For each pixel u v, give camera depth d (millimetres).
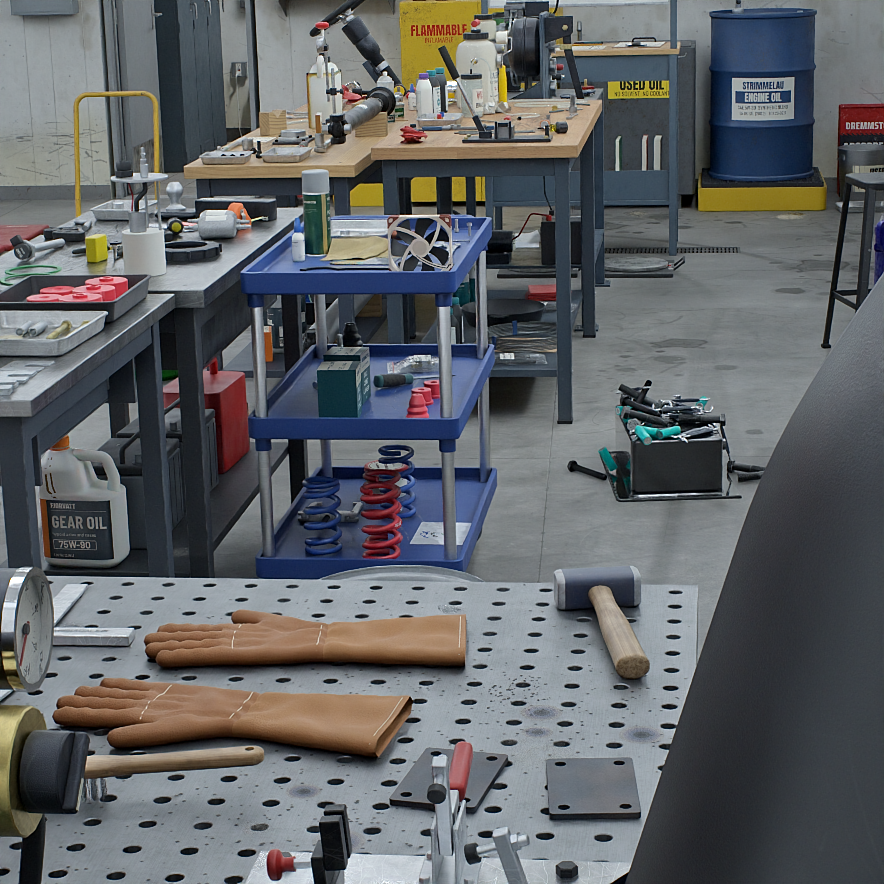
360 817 1813
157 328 4297
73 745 946
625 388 6089
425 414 4696
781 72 10885
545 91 8017
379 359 5329
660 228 10532
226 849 1759
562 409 6643
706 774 423
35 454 3603
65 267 4676
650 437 5745
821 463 401
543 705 2054
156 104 10016
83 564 4597
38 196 12219
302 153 6560
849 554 389
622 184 9687
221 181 6578
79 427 6786
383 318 7551
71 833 1797
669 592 2382
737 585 426
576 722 2009
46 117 12096
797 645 399
